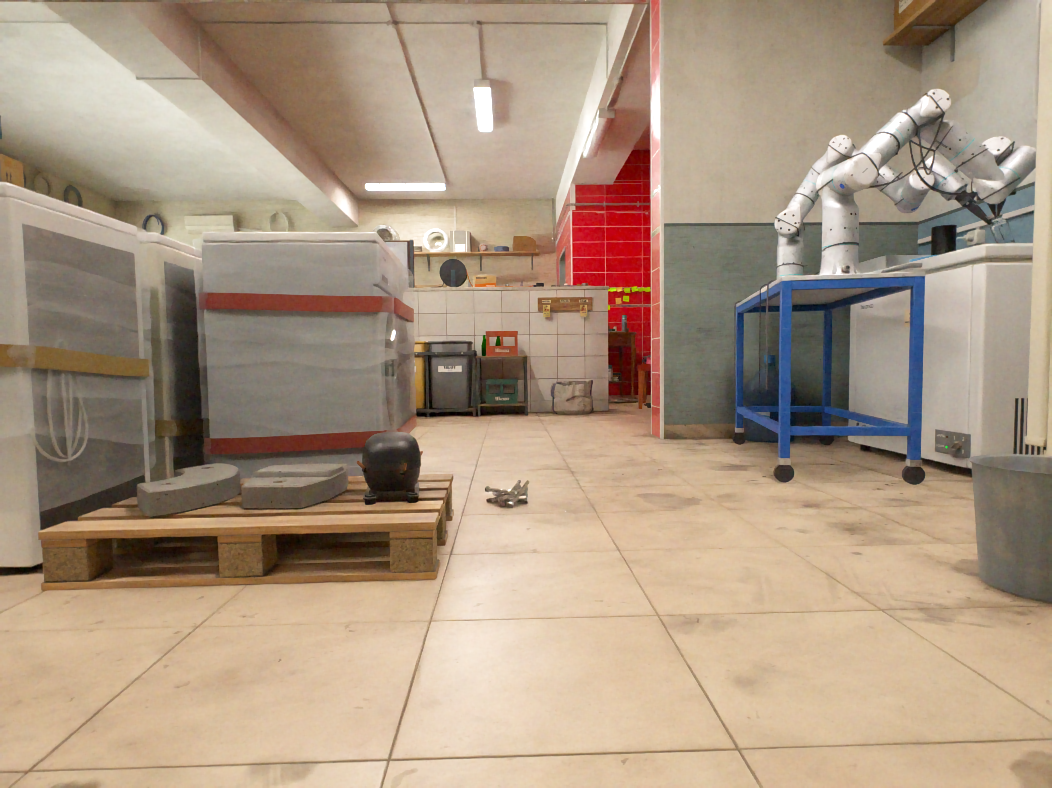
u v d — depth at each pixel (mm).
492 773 718
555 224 11365
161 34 4822
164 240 1977
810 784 692
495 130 7995
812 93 3714
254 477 1606
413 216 11281
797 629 1091
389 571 1374
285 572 1377
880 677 922
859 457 2991
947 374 2546
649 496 2185
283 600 1257
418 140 8315
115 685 928
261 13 5281
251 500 1498
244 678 944
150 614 1194
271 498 1495
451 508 1926
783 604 1203
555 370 6035
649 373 8960
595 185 8783
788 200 3746
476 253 11048
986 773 706
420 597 1264
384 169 9526
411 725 815
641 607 1197
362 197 11095
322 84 6626
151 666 990
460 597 1261
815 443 3513
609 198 8800
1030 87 2961
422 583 1344
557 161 9256
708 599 1233
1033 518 1195
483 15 5355
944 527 1735
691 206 3731
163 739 792
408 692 903
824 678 922
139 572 1389
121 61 5115
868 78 3719
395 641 1063
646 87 5727
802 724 806
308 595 1283
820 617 1140
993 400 2374
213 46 5688
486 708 853
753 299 2959
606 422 4905
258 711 853
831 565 1427
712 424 3812
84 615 1194
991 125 3201
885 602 1206
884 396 2974
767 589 1283
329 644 1055
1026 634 1059
